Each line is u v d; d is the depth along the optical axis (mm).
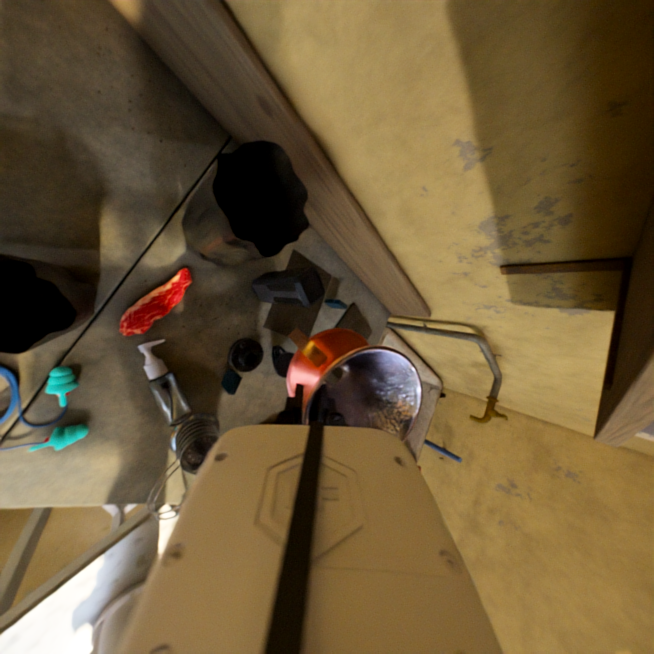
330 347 245
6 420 283
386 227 470
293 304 344
